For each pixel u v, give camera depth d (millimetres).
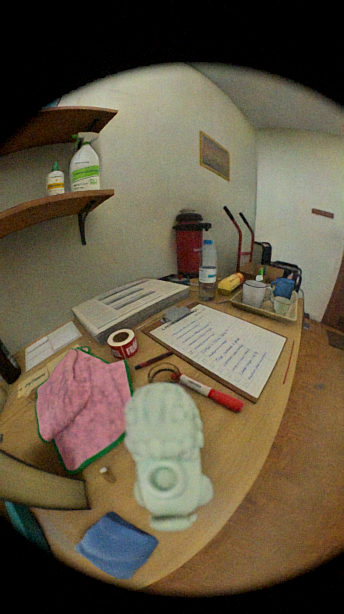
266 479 522
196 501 78
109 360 311
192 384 248
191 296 588
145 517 87
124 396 236
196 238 674
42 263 334
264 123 607
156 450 86
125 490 115
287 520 276
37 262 317
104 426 180
